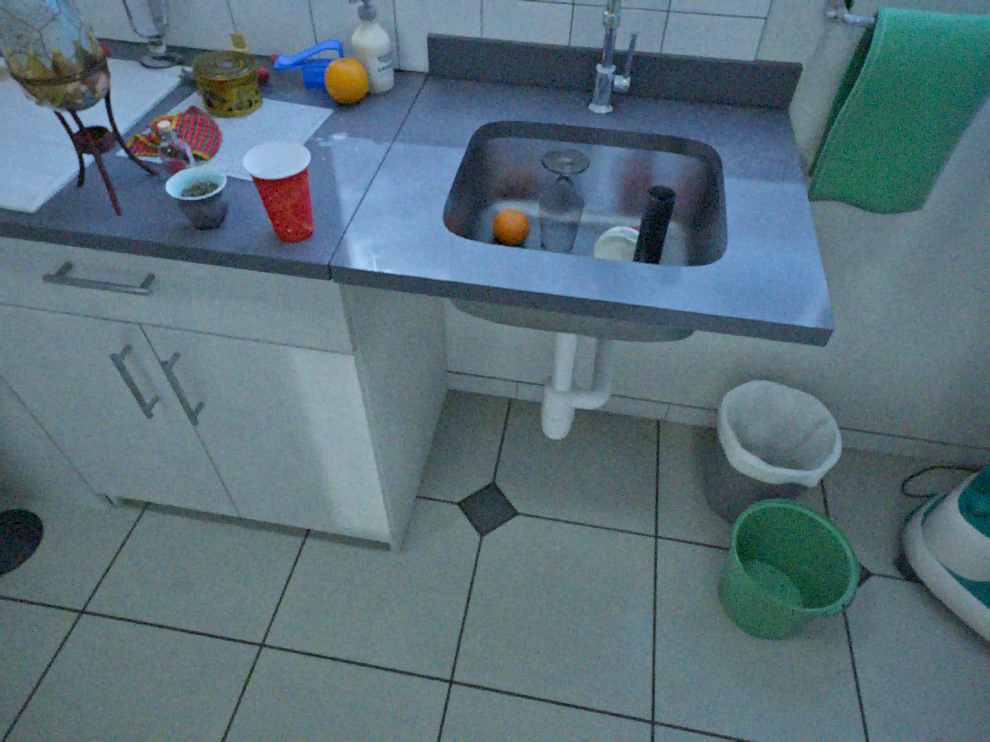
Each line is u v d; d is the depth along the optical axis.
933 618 1.472
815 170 1.127
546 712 1.336
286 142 0.855
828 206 1.285
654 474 1.704
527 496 1.657
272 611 1.463
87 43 0.813
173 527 1.593
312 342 1.028
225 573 1.519
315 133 1.082
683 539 1.586
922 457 1.738
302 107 1.129
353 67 1.100
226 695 1.351
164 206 0.946
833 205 1.282
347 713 1.331
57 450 1.434
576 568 1.535
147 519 1.607
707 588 1.508
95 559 1.539
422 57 1.206
